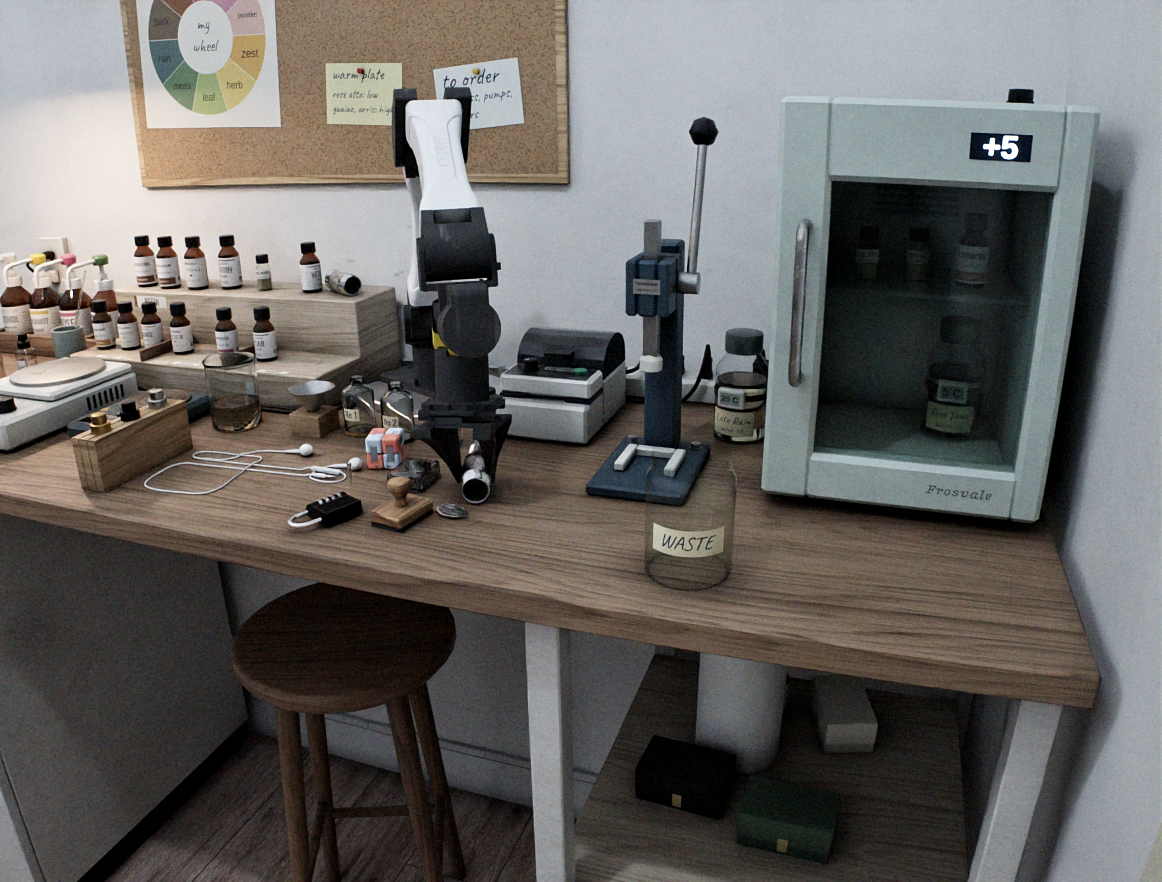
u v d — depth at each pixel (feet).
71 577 4.579
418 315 3.984
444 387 3.001
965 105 2.475
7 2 5.015
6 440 3.604
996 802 2.405
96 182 5.222
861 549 2.778
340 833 5.404
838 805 3.384
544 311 4.530
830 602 2.482
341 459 3.558
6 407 3.692
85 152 5.178
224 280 4.708
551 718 2.816
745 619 2.412
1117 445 2.408
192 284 4.728
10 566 4.198
